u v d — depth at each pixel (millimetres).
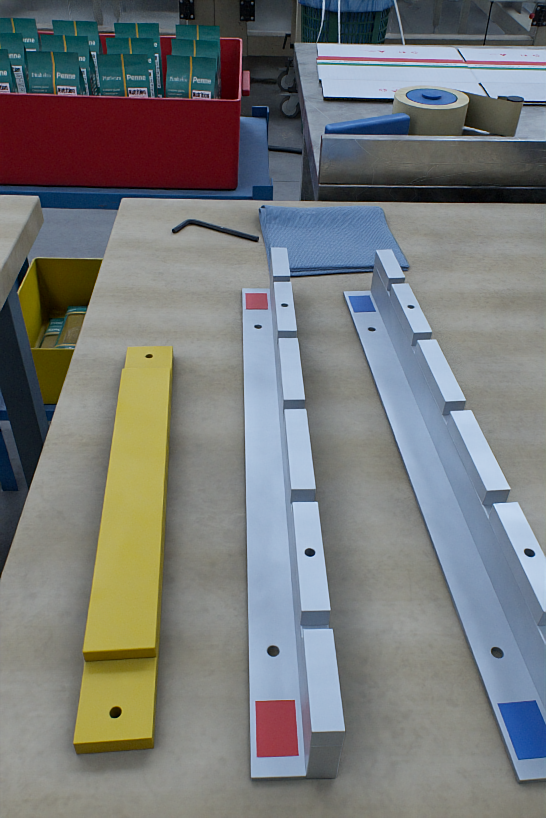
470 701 408
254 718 393
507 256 811
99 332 675
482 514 474
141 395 572
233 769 376
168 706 401
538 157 935
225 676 415
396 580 469
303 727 384
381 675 418
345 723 396
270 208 847
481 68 1347
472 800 369
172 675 415
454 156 931
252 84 4047
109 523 471
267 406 594
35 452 1069
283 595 453
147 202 892
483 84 1273
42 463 542
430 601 458
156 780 371
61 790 367
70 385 614
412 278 769
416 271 780
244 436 571
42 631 434
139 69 1183
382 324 692
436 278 770
